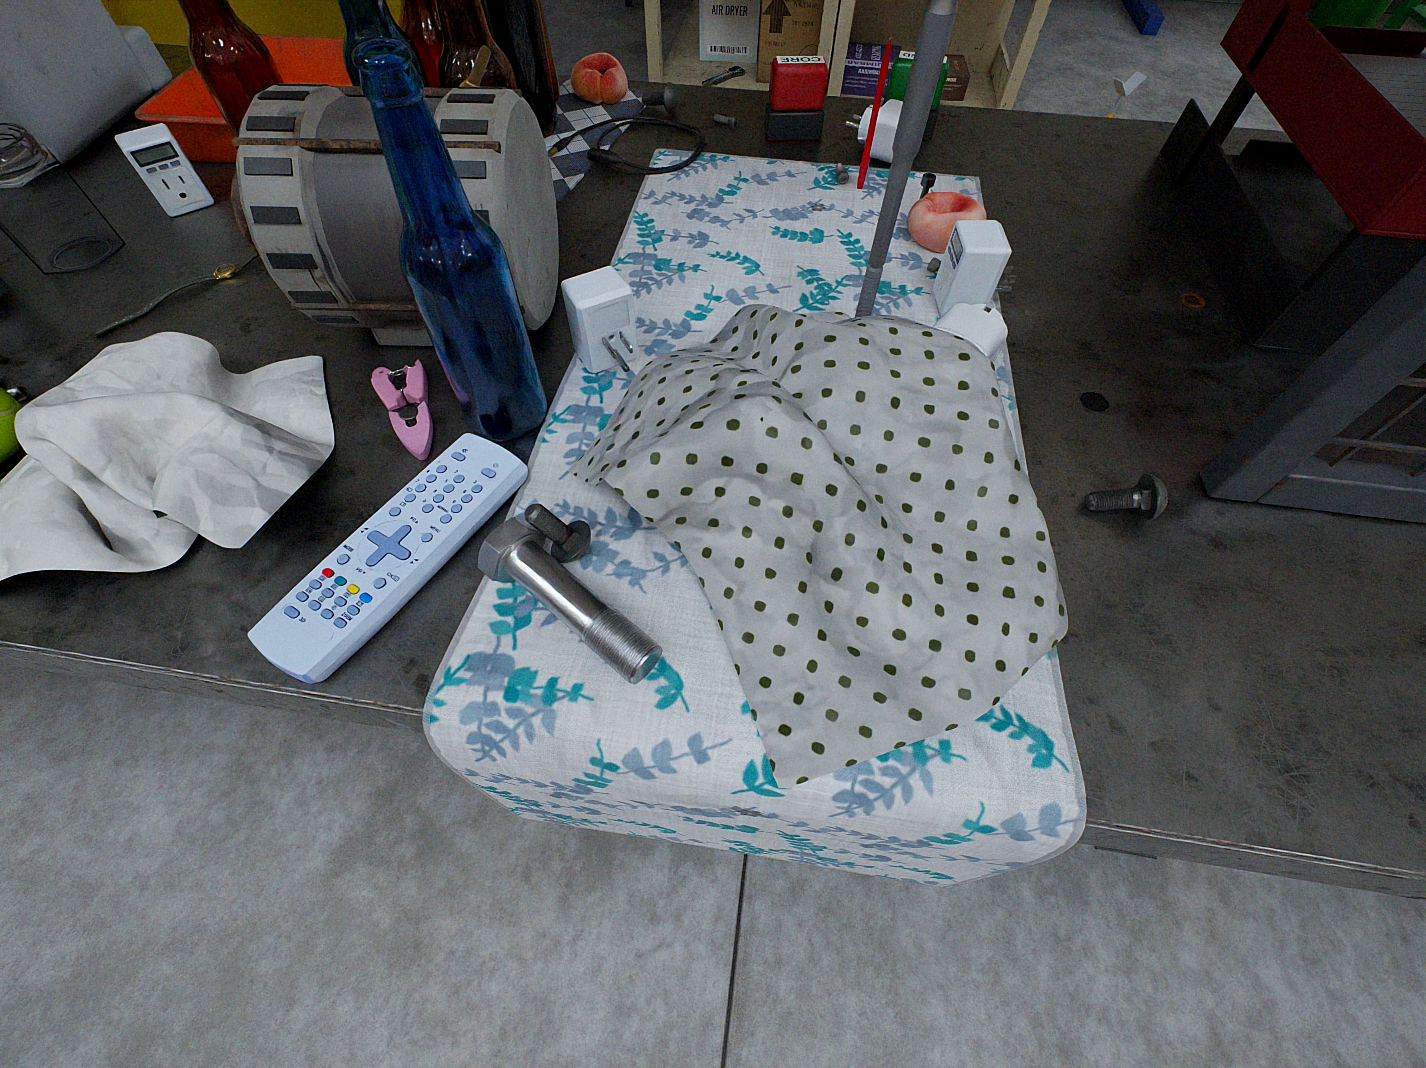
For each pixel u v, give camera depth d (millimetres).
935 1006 1047
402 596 383
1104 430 483
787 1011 1042
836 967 1076
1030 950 1091
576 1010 1040
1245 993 1060
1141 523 435
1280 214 646
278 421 475
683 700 358
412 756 1264
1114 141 738
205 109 726
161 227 625
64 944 1085
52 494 390
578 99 780
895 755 341
